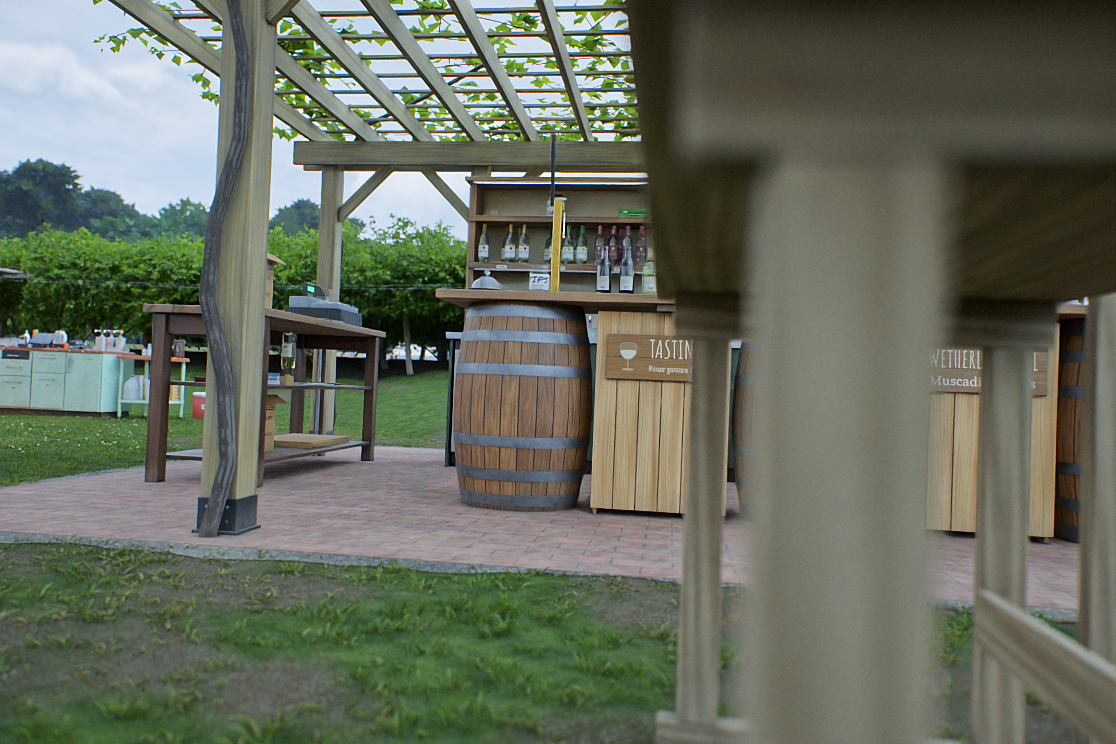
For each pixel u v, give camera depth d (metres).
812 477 0.277
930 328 0.273
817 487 0.277
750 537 0.294
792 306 0.279
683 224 0.757
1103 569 1.202
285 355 4.493
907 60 0.276
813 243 0.279
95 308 13.525
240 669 1.579
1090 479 1.216
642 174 0.589
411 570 2.447
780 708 0.277
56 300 13.558
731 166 0.300
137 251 13.469
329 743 1.276
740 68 0.284
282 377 4.821
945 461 3.436
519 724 1.374
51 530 2.815
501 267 5.764
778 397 0.279
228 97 2.899
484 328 3.679
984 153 0.274
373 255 13.614
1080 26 0.269
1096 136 0.267
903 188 0.275
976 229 0.729
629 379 3.627
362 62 5.240
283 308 13.010
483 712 1.417
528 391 3.584
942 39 0.275
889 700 0.272
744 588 0.309
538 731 1.337
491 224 5.908
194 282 13.222
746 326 1.261
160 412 4.111
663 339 3.594
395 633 1.836
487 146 6.391
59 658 1.605
